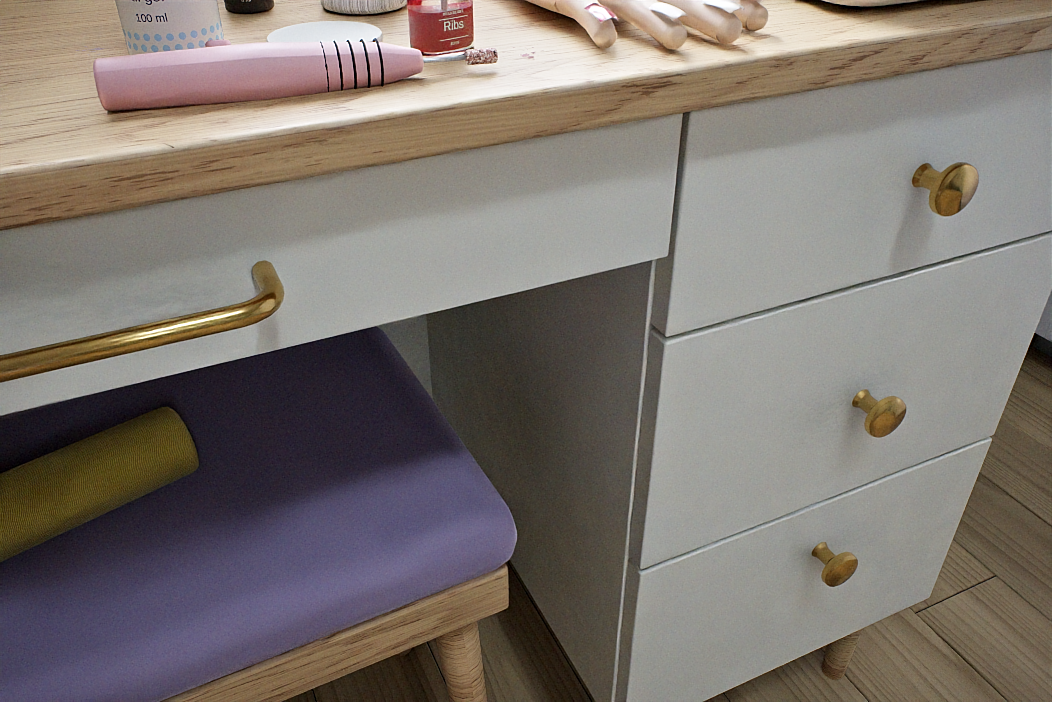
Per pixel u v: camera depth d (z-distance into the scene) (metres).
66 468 0.543
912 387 0.646
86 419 0.661
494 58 0.382
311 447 0.632
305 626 0.529
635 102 0.386
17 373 0.313
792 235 0.506
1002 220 0.586
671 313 0.496
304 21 0.464
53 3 0.503
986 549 1.145
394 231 0.392
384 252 0.396
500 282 0.433
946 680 0.981
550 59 0.401
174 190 0.320
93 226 0.335
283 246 0.373
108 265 0.345
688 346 0.517
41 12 0.484
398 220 0.390
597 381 0.601
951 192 0.501
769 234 0.497
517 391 0.758
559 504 0.731
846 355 0.590
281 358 0.728
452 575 0.568
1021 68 0.516
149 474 0.566
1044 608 1.064
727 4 0.406
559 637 0.820
